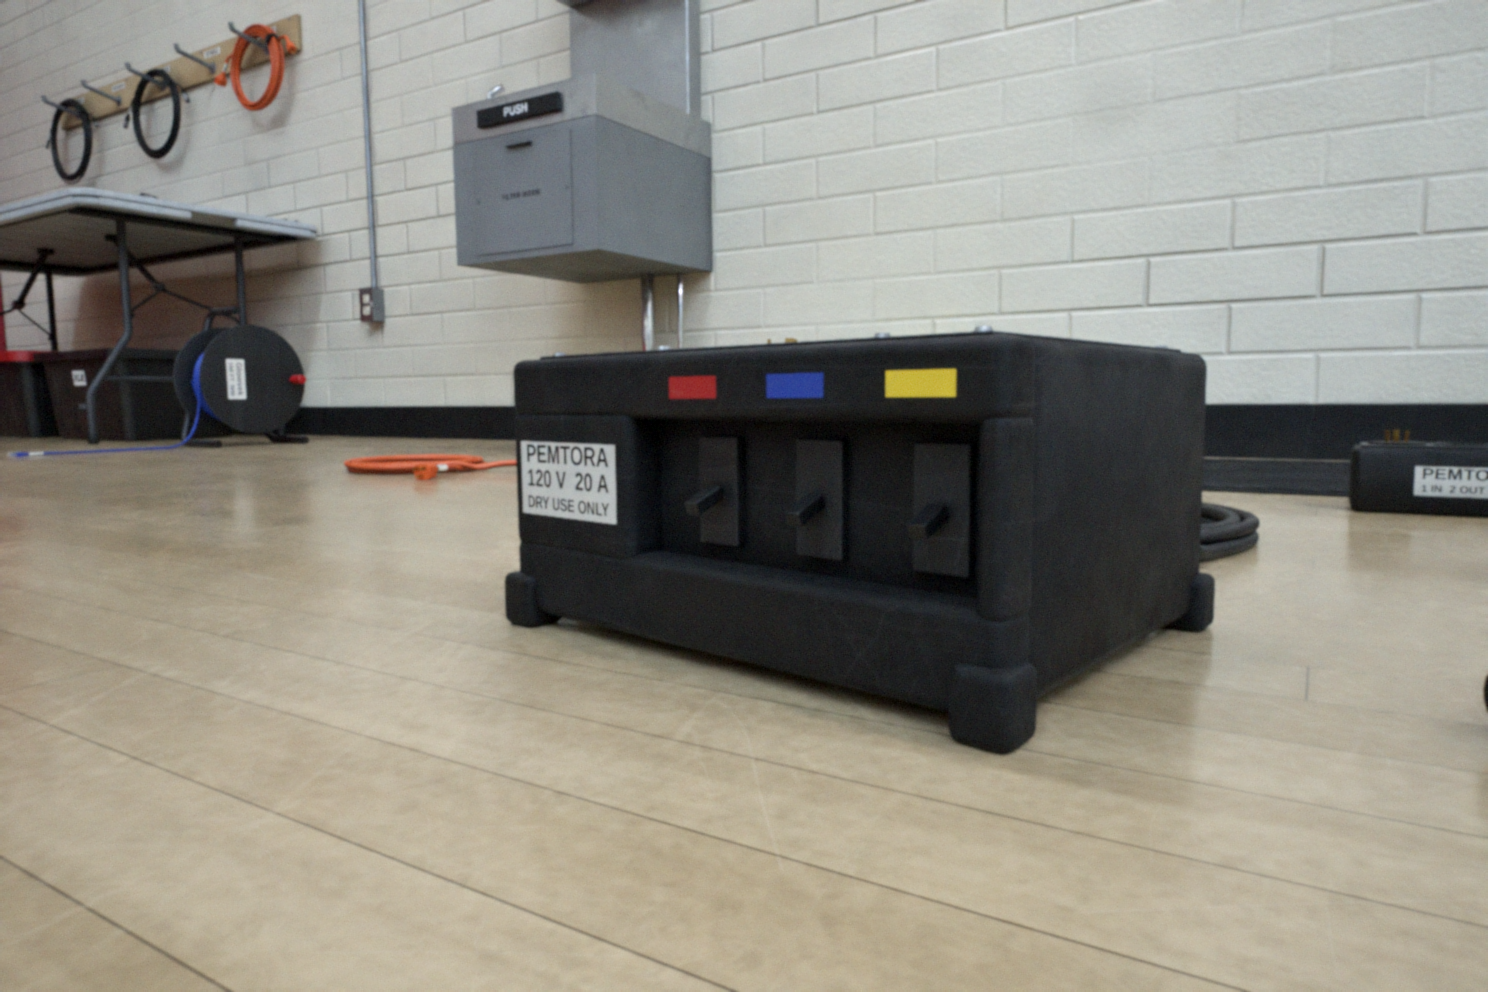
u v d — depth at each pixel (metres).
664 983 0.205
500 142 2.204
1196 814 0.285
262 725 0.370
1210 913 0.231
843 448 0.394
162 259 3.734
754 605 0.411
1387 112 1.679
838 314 2.284
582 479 0.485
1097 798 0.297
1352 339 1.736
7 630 0.528
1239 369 1.838
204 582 0.663
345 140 3.206
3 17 4.451
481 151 2.237
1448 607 0.554
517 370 0.516
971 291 2.106
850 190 2.239
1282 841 0.267
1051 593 0.362
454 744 0.348
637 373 0.451
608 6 2.496
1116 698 0.394
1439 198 1.651
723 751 0.339
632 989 0.203
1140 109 1.891
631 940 0.221
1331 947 0.216
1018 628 0.341
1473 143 1.619
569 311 2.740
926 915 0.231
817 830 0.276
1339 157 1.722
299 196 3.368
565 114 2.092
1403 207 1.679
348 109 3.184
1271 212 1.787
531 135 2.151
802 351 0.383
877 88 2.182
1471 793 0.298
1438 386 1.674
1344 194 1.723
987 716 0.332
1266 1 1.762
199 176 3.694
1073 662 0.382
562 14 2.657
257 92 3.446
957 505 0.358
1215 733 0.352
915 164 2.149
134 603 0.596
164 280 3.897
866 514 0.394
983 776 0.315
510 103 2.161
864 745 0.343
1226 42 1.802
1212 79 1.820
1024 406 0.335
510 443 2.687
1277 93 1.765
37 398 3.397
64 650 0.484
